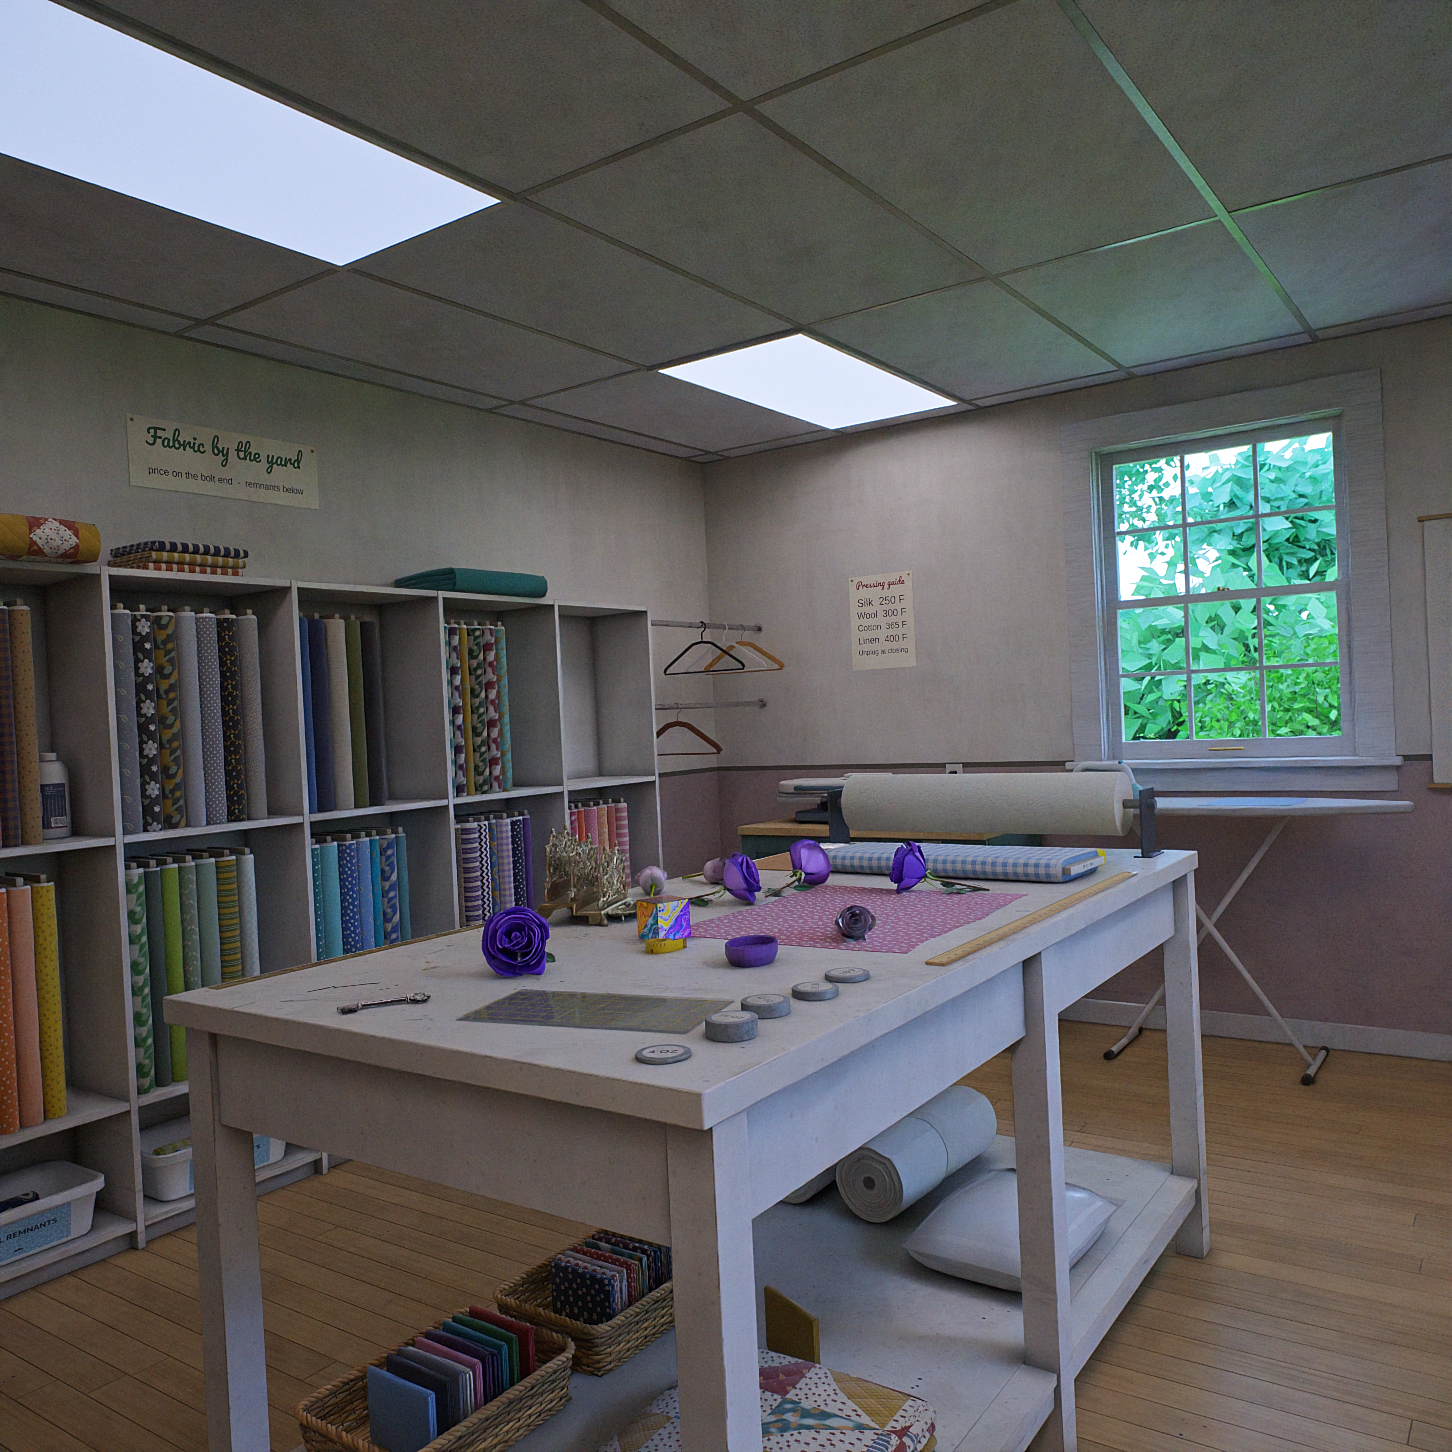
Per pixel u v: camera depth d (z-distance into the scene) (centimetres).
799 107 232.1
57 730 310.0
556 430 477.3
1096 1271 224.6
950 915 203.1
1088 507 453.4
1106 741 456.9
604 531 499.3
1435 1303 241.6
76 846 287.9
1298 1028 418.7
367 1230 302.0
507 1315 207.1
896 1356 198.7
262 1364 171.4
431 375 396.8
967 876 243.4
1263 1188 301.1
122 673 301.2
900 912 208.4
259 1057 161.3
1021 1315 209.9
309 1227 305.6
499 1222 303.0
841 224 289.4
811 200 274.9
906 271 323.0
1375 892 404.6
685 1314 119.4
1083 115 240.9
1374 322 389.0
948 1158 262.1
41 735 310.1
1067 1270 195.1
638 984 162.4
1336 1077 383.2
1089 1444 201.6
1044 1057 190.6
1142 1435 203.3
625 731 479.5
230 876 324.9
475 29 200.8
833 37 208.4
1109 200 282.9
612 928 206.7
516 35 203.2
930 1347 200.9
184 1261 289.2
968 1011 174.3
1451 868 391.6
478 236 286.1
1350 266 335.5
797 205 277.3
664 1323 209.9
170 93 214.4
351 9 193.6
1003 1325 206.8
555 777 430.2
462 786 393.9
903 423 495.9
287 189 254.4
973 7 201.6
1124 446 447.4
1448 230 312.2
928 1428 167.7
